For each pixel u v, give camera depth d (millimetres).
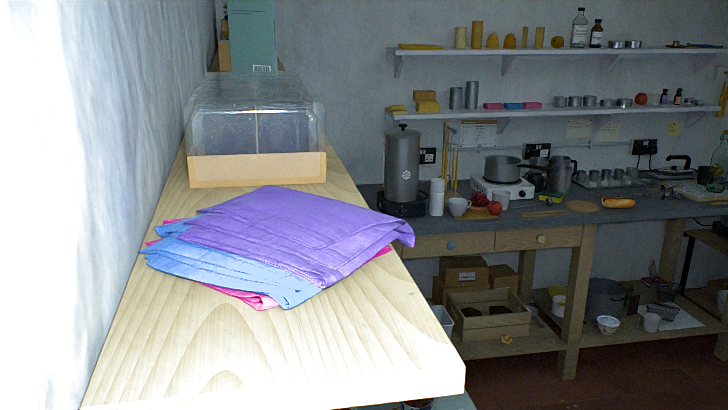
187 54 1211
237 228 542
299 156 736
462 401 1486
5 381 261
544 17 3080
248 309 451
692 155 3527
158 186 730
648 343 3413
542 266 3572
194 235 532
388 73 3014
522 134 3268
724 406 2893
